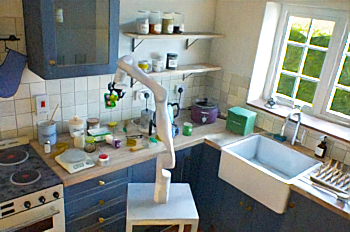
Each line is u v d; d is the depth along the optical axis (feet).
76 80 7.505
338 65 8.198
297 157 8.142
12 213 5.424
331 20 8.123
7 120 6.763
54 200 5.938
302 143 8.295
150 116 8.148
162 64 9.152
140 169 7.323
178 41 9.253
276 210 7.010
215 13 9.847
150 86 6.355
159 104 6.553
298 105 8.719
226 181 8.007
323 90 8.552
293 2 7.926
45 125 7.239
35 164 6.345
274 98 9.111
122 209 7.430
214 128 9.003
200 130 8.769
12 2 6.075
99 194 6.750
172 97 9.868
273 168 8.704
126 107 8.790
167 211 6.288
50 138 7.031
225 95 10.133
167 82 9.497
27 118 7.035
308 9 8.448
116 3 6.455
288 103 9.468
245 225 8.007
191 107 9.291
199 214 9.304
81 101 7.790
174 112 9.902
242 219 8.046
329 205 6.092
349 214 5.833
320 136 8.025
